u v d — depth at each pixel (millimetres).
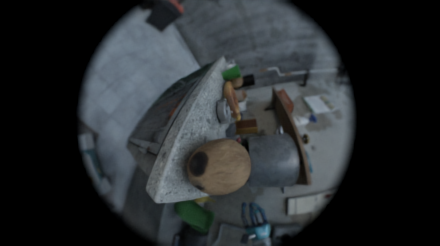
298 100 606
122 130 454
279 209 242
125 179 368
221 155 104
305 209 154
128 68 481
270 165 206
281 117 546
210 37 1207
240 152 117
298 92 655
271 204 285
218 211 371
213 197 453
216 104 295
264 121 676
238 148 123
